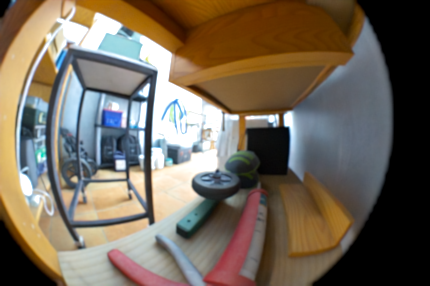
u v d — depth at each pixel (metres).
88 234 0.190
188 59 0.177
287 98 0.246
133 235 0.102
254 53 0.105
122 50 0.439
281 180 0.272
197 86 0.257
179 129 3.012
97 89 0.581
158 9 0.130
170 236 0.116
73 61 0.231
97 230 0.246
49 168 0.135
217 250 0.080
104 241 0.199
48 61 0.194
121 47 0.433
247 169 0.302
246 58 0.113
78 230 0.175
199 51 0.163
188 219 0.143
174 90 2.923
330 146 0.147
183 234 0.114
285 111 0.345
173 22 0.163
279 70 0.134
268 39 0.091
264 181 0.306
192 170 1.565
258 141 0.420
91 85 0.520
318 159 0.215
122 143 1.427
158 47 2.448
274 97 0.261
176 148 1.897
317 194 0.082
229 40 0.129
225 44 0.133
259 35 0.099
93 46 1.196
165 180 1.146
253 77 0.181
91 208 0.387
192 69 0.168
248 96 0.289
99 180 0.529
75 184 0.501
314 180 0.115
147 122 0.398
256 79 0.186
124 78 0.490
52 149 0.158
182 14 0.149
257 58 0.105
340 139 0.098
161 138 2.252
